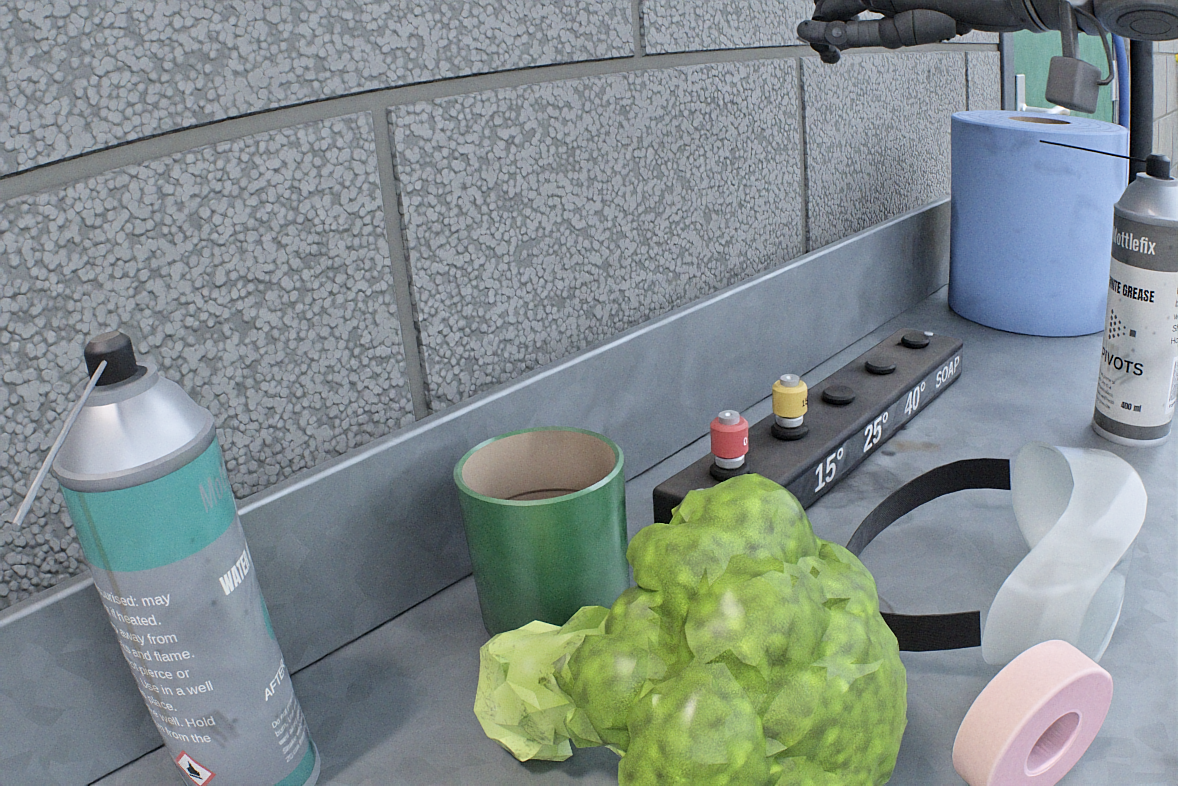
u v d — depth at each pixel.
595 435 0.459
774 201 0.790
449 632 0.464
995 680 0.302
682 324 0.612
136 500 0.277
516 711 0.347
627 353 0.576
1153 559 0.452
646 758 0.247
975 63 1.105
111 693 0.354
